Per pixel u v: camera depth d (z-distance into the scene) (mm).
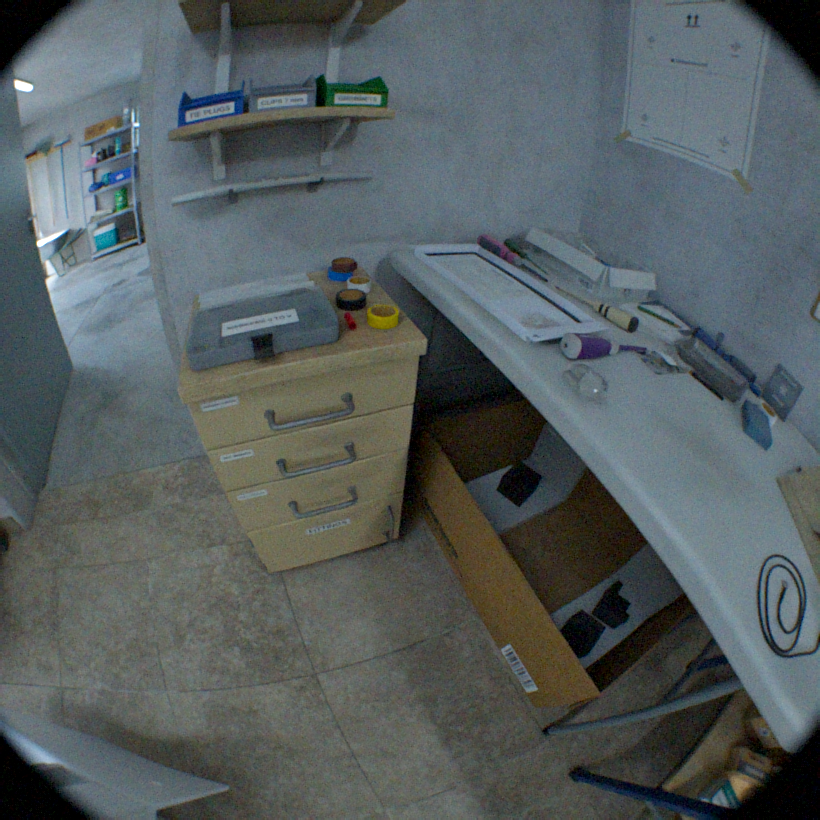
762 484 317
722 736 259
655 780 366
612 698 634
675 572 270
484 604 836
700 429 399
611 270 659
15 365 827
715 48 273
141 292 2329
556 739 563
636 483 327
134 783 206
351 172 659
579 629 781
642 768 413
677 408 430
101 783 154
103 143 2555
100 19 669
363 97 434
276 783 435
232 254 684
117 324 1936
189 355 453
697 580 241
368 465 736
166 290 657
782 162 300
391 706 667
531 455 1290
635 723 546
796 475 315
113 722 408
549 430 1174
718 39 250
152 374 1550
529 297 643
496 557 727
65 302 2310
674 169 601
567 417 410
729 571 230
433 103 617
